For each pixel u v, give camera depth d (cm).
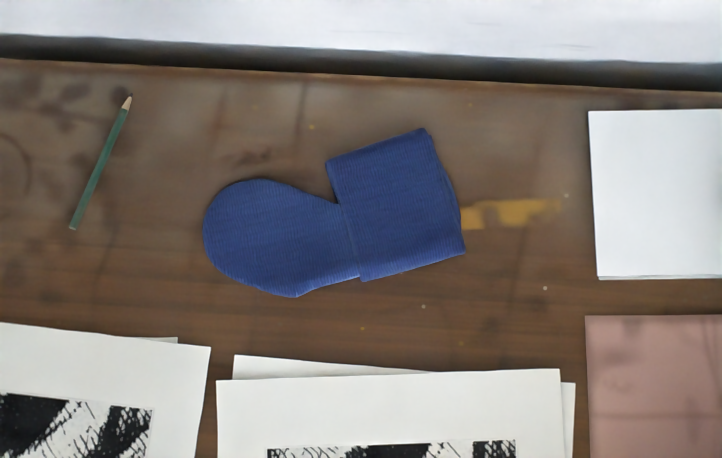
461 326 148.6
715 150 152.1
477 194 151.8
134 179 152.1
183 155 152.7
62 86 154.5
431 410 146.2
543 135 153.4
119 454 145.1
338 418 146.0
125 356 147.4
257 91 154.4
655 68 157.1
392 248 149.0
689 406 146.6
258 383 146.8
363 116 153.8
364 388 146.7
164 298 149.2
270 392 146.6
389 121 153.7
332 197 151.7
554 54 155.3
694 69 156.9
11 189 151.8
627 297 149.3
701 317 148.6
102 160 151.9
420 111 153.9
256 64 160.8
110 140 152.4
